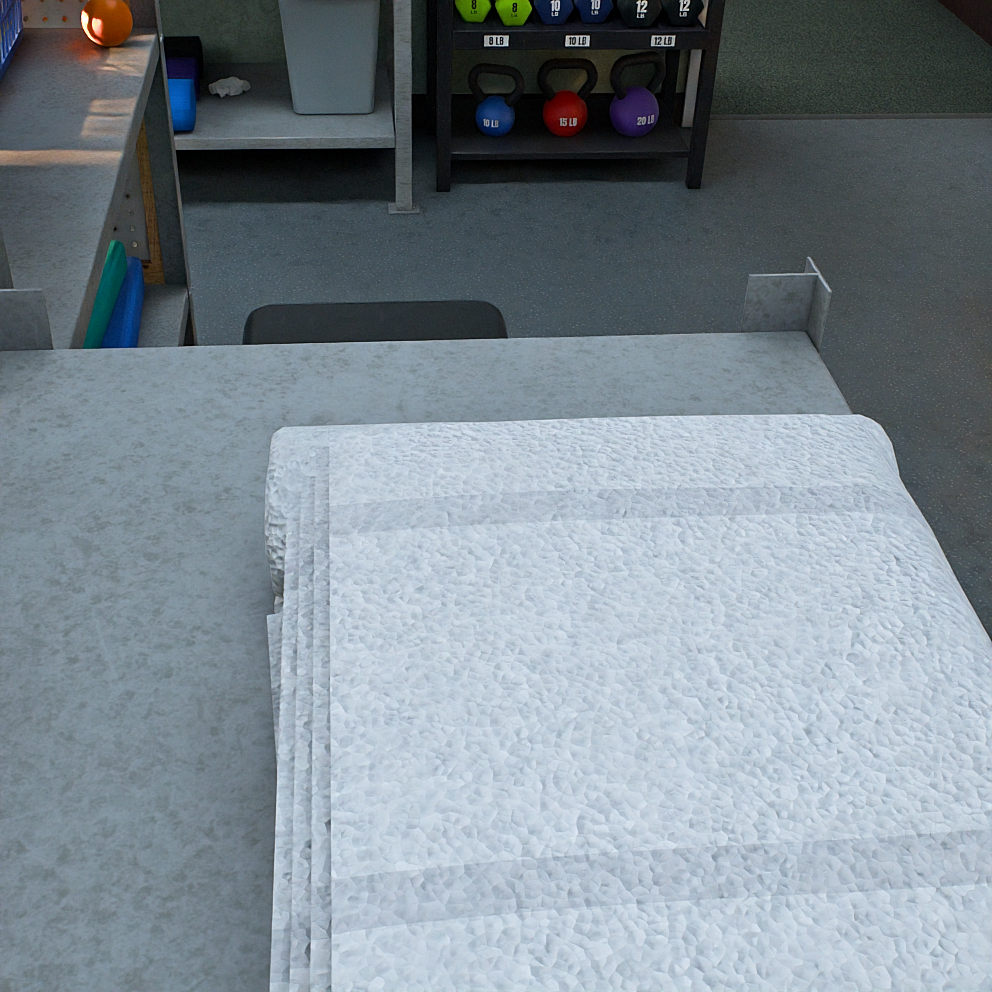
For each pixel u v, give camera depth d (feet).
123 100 5.212
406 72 10.583
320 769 0.913
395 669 0.968
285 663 1.040
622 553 1.082
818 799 0.892
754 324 2.178
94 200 4.502
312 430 1.531
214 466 1.833
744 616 1.024
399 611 1.018
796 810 0.885
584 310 10.076
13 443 1.858
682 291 10.369
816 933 0.813
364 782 0.885
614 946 0.801
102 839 1.331
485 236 10.994
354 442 1.201
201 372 2.021
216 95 11.453
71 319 3.876
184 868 1.308
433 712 0.935
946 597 1.049
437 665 0.972
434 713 0.934
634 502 1.126
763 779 0.905
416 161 12.138
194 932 1.251
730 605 1.035
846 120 13.315
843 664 0.985
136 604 1.606
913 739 0.932
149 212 6.497
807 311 2.174
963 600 1.067
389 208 11.314
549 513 1.109
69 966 1.218
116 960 1.225
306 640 1.037
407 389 2.005
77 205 4.467
